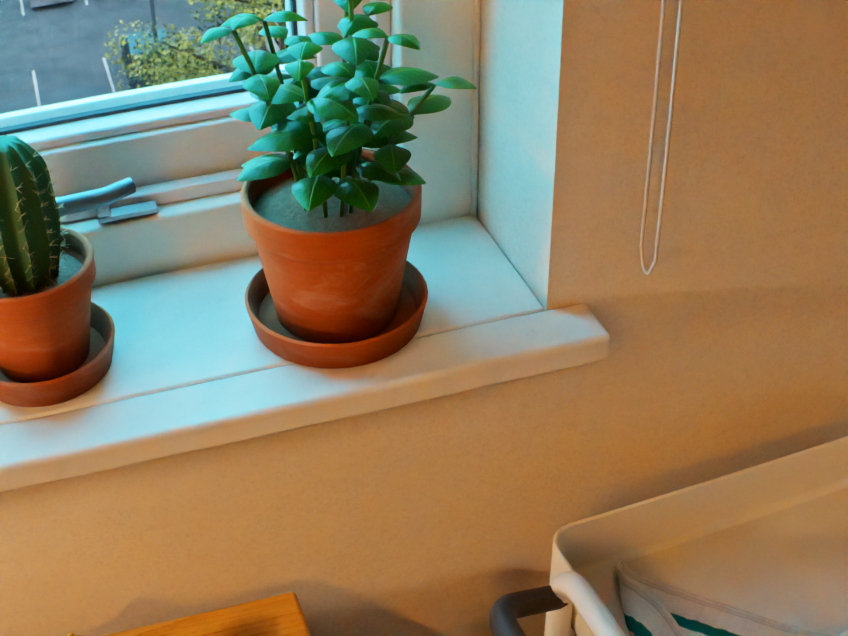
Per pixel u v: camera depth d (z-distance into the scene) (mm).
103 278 919
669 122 771
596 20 774
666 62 808
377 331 851
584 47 782
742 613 902
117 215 897
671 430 1007
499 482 974
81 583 892
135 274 926
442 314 885
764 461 1071
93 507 857
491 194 952
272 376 830
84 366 801
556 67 790
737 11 804
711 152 862
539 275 892
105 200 853
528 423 948
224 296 904
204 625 892
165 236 917
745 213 904
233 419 798
